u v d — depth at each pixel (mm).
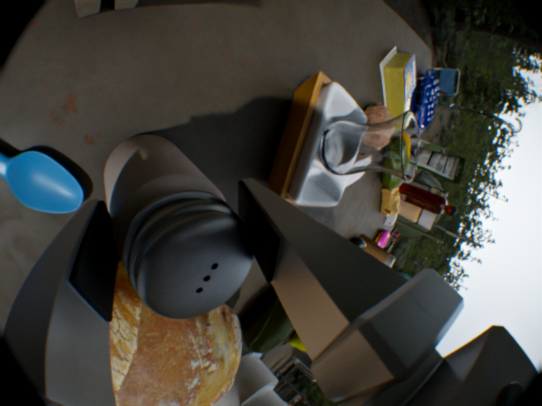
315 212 297
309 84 157
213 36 111
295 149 163
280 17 135
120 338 79
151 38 87
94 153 92
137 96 98
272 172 193
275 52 149
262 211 57
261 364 333
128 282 100
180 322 104
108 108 89
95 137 90
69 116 74
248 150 173
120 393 66
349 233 449
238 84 141
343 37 194
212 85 128
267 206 56
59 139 74
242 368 304
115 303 86
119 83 87
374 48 245
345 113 191
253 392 264
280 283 53
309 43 167
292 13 140
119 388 67
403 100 303
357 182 368
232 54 126
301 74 177
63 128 73
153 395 77
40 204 71
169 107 114
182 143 131
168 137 122
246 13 117
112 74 82
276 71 158
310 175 214
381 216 625
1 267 51
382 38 250
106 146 96
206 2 95
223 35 115
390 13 240
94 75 75
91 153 91
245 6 113
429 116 477
